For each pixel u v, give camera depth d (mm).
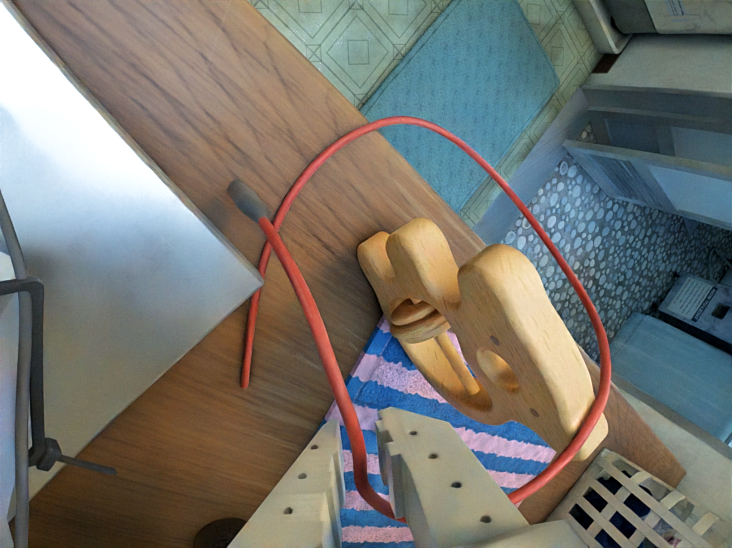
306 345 207
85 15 121
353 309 211
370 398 234
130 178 133
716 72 940
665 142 1133
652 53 1118
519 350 126
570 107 1264
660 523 541
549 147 1286
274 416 214
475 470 82
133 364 156
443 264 154
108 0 122
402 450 91
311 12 854
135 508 197
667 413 705
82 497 182
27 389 81
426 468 84
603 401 129
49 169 121
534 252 1440
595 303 1729
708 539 570
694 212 1200
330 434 101
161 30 133
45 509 175
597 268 1648
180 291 154
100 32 125
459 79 1052
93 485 183
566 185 1392
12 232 85
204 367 187
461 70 1045
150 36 132
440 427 98
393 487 92
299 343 205
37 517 175
